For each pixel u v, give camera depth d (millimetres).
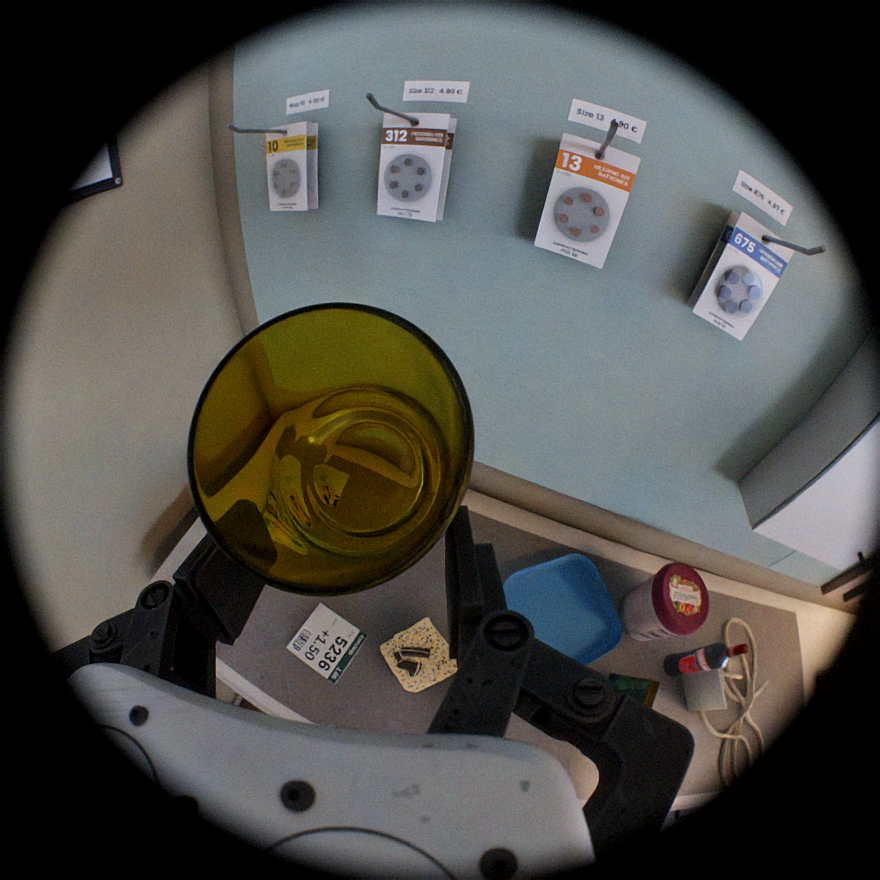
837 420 150
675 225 169
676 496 354
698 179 134
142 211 206
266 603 352
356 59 137
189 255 308
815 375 169
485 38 109
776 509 212
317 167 228
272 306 385
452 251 261
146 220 218
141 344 294
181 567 59
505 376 339
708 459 296
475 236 243
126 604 330
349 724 267
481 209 224
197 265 330
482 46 115
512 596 414
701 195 141
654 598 328
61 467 208
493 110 157
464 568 68
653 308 224
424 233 256
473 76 138
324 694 287
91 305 199
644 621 342
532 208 209
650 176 151
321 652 321
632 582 443
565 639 372
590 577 440
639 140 135
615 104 122
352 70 146
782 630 353
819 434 173
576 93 126
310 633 335
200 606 59
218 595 66
